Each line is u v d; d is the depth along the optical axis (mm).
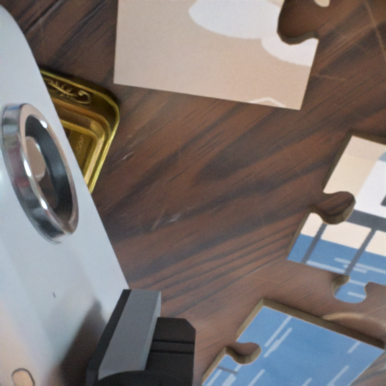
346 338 311
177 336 103
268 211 274
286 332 311
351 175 252
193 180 267
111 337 91
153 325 103
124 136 256
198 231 283
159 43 224
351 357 319
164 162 262
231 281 301
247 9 214
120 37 224
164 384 75
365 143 243
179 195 272
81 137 222
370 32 223
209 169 263
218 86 233
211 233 284
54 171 113
